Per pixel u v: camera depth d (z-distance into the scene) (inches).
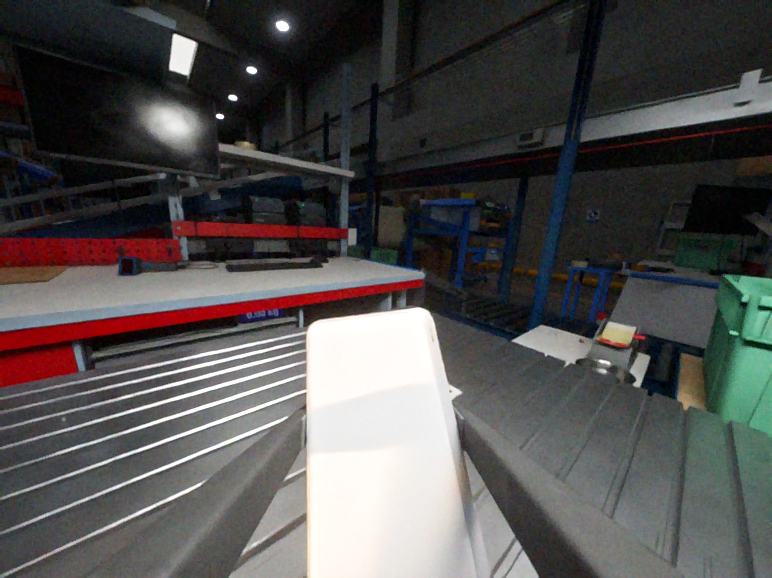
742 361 21.41
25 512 10.40
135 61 40.28
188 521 2.61
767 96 34.28
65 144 34.90
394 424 5.54
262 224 64.10
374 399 5.76
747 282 33.89
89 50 37.91
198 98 42.69
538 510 2.86
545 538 2.71
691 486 13.25
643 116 43.37
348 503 4.94
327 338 6.37
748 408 21.52
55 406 16.21
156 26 32.50
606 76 201.78
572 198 227.66
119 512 10.67
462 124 297.73
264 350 25.02
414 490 5.03
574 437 16.22
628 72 192.34
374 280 46.99
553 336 45.72
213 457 13.47
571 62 217.07
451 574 4.50
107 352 26.88
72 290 29.93
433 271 197.69
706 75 165.47
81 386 18.23
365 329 6.47
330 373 6.01
